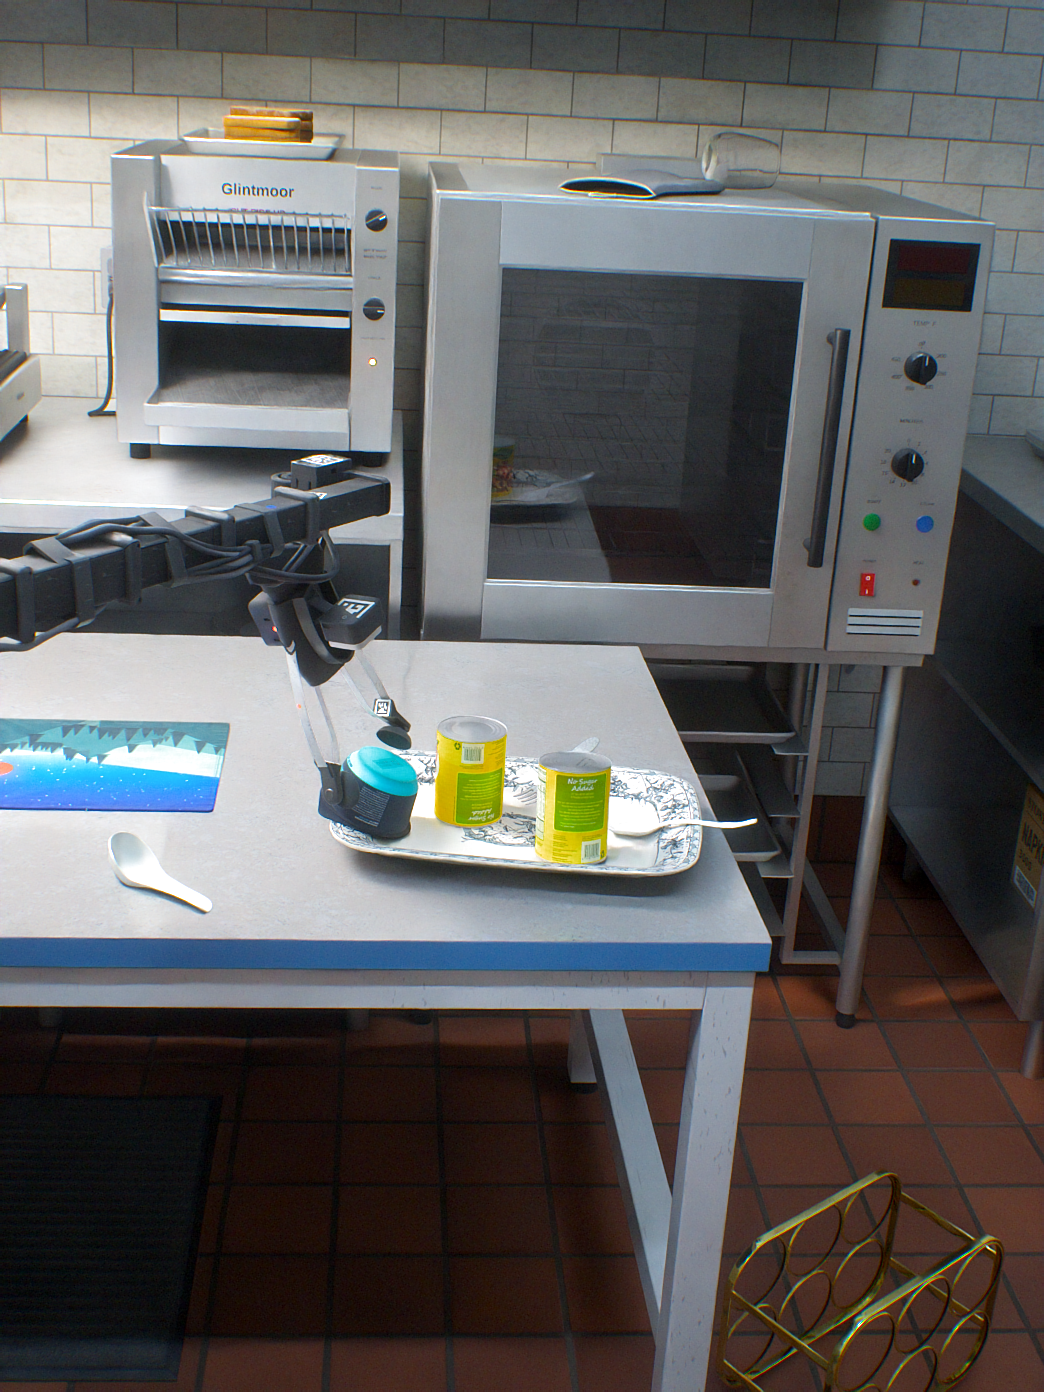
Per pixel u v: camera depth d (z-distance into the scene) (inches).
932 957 123.07
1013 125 117.45
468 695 87.86
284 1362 81.60
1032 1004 105.06
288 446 102.63
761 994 116.85
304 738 81.22
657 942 64.35
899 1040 112.18
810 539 95.77
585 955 64.25
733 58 114.66
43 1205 91.15
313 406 101.26
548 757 69.53
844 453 96.18
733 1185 96.62
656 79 114.82
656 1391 73.80
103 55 111.91
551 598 98.09
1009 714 114.52
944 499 97.67
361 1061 106.43
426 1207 93.28
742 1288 88.42
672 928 65.38
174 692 85.96
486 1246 90.48
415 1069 105.93
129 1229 89.73
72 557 51.38
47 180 114.47
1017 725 112.63
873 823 107.78
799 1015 114.51
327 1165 96.30
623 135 115.98
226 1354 81.88
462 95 114.35
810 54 114.90
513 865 66.69
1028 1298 88.79
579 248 91.16
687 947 64.50
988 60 115.79
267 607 66.65
